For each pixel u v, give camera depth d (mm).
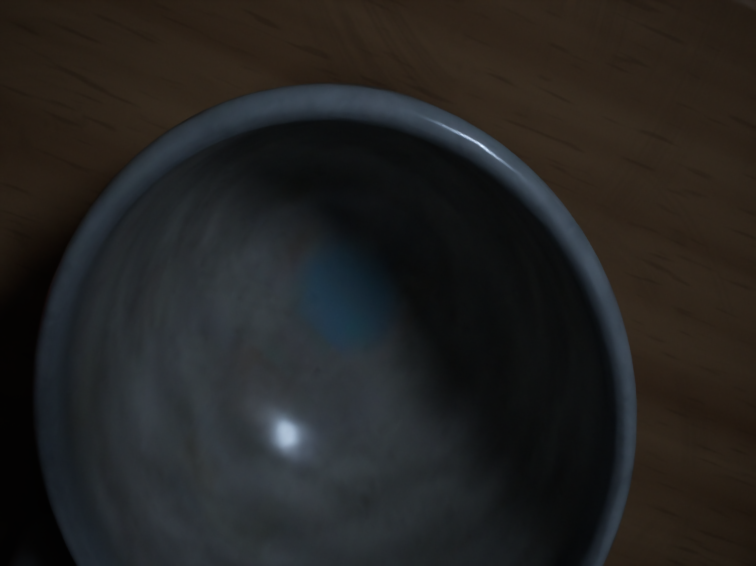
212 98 253
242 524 249
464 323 250
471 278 244
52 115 255
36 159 260
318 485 259
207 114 180
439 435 256
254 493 253
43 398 201
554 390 226
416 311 253
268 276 250
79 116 255
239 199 235
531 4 242
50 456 206
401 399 260
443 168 222
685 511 295
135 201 188
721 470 289
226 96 252
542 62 247
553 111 252
